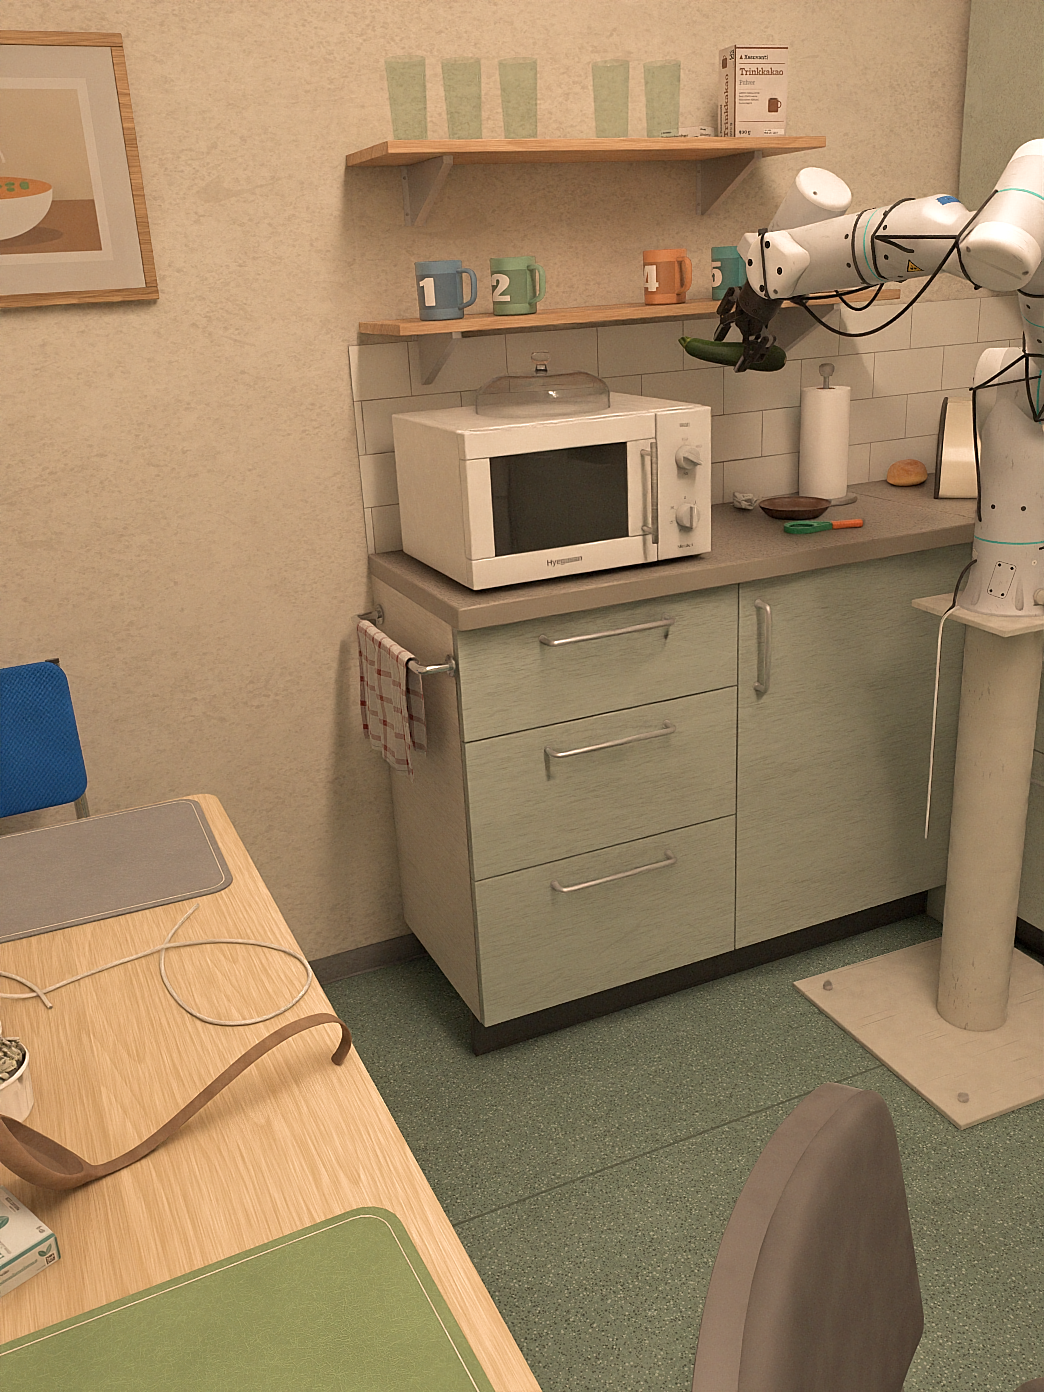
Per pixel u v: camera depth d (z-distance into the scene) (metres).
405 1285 0.853
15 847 1.562
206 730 2.307
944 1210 1.877
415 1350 0.801
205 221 2.048
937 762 2.511
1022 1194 1.900
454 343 2.118
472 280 2.032
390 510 2.326
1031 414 1.904
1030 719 2.075
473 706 2.015
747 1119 2.097
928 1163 1.974
